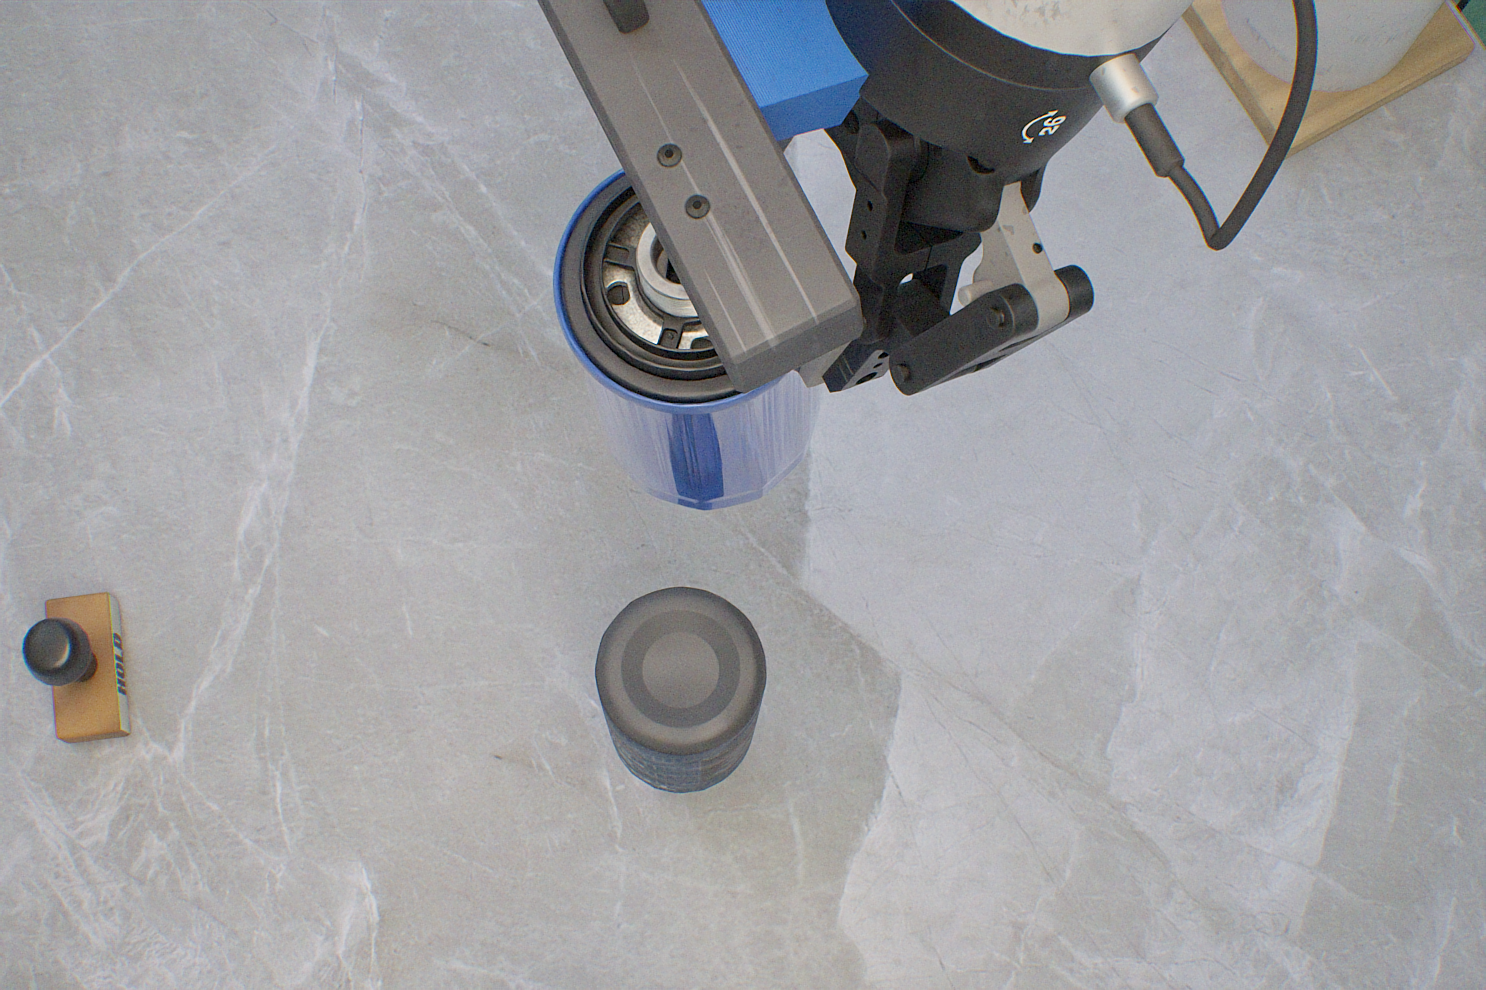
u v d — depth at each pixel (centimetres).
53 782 88.5
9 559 90.5
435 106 95.3
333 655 89.9
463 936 87.5
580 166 94.8
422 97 95.4
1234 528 91.9
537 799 88.8
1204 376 93.3
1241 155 95.6
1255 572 91.5
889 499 91.8
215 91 95.3
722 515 91.6
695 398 57.5
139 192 94.2
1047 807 89.1
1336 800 89.4
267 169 94.5
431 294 93.4
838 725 89.7
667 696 72.1
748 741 79.9
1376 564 91.6
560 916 87.8
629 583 90.8
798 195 44.9
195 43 95.8
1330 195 95.3
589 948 87.5
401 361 92.7
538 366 92.8
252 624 90.1
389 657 90.0
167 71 95.5
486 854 88.3
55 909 87.4
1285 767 89.7
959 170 50.1
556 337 93.1
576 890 88.0
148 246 93.7
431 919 87.7
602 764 89.2
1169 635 90.8
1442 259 94.7
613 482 91.8
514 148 94.9
